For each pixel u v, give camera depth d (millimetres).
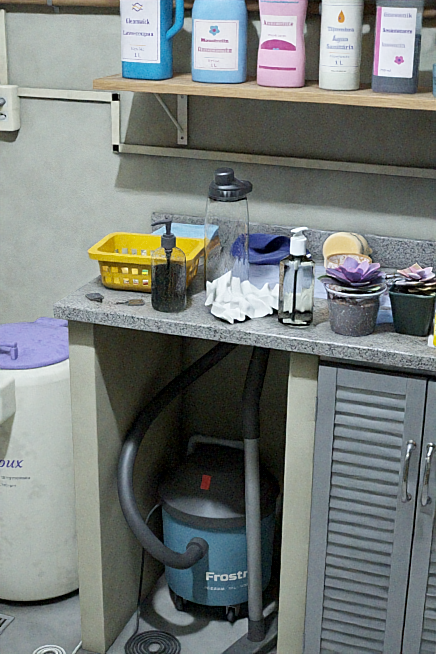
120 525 2332
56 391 2334
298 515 2039
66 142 2495
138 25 2114
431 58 2137
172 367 2520
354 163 2258
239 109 2318
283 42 2023
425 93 2014
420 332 1886
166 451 2557
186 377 2408
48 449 2368
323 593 2059
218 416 2602
